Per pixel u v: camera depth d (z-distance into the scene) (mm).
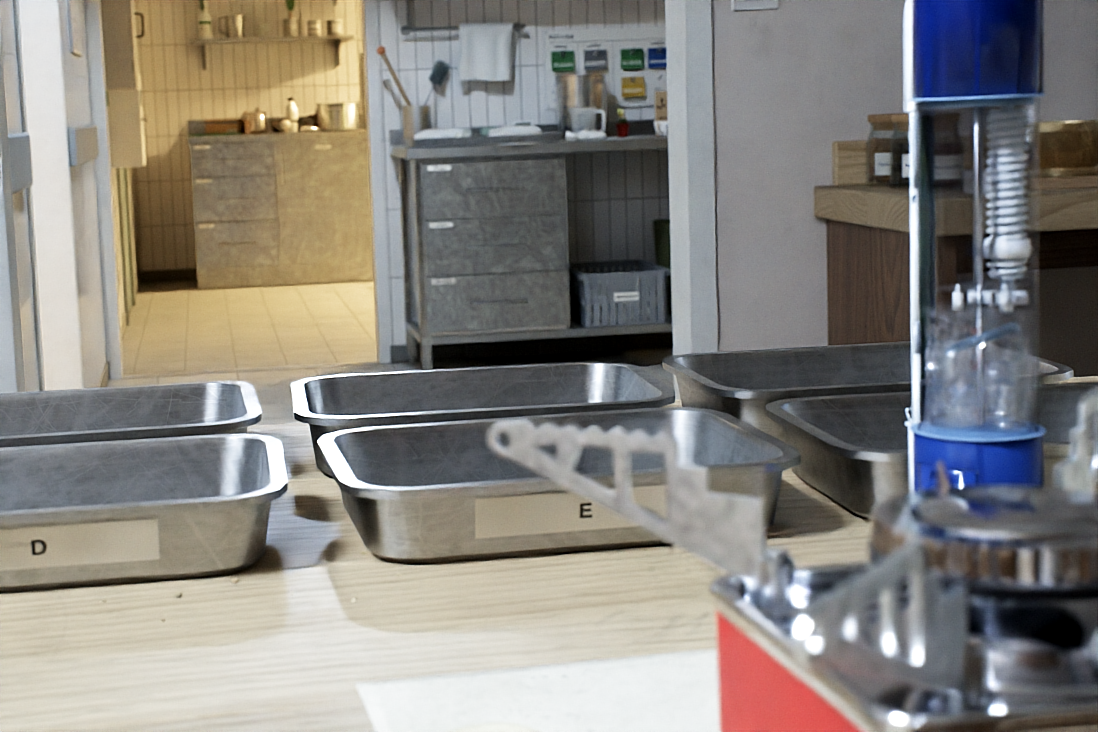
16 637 531
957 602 275
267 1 10761
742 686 336
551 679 472
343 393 831
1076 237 2894
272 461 636
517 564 590
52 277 5350
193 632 528
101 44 6755
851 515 643
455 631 519
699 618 523
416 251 6673
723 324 2854
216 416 825
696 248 2826
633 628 515
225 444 687
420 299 6479
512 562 593
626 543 604
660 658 487
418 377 835
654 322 6618
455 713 449
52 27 5272
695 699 452
